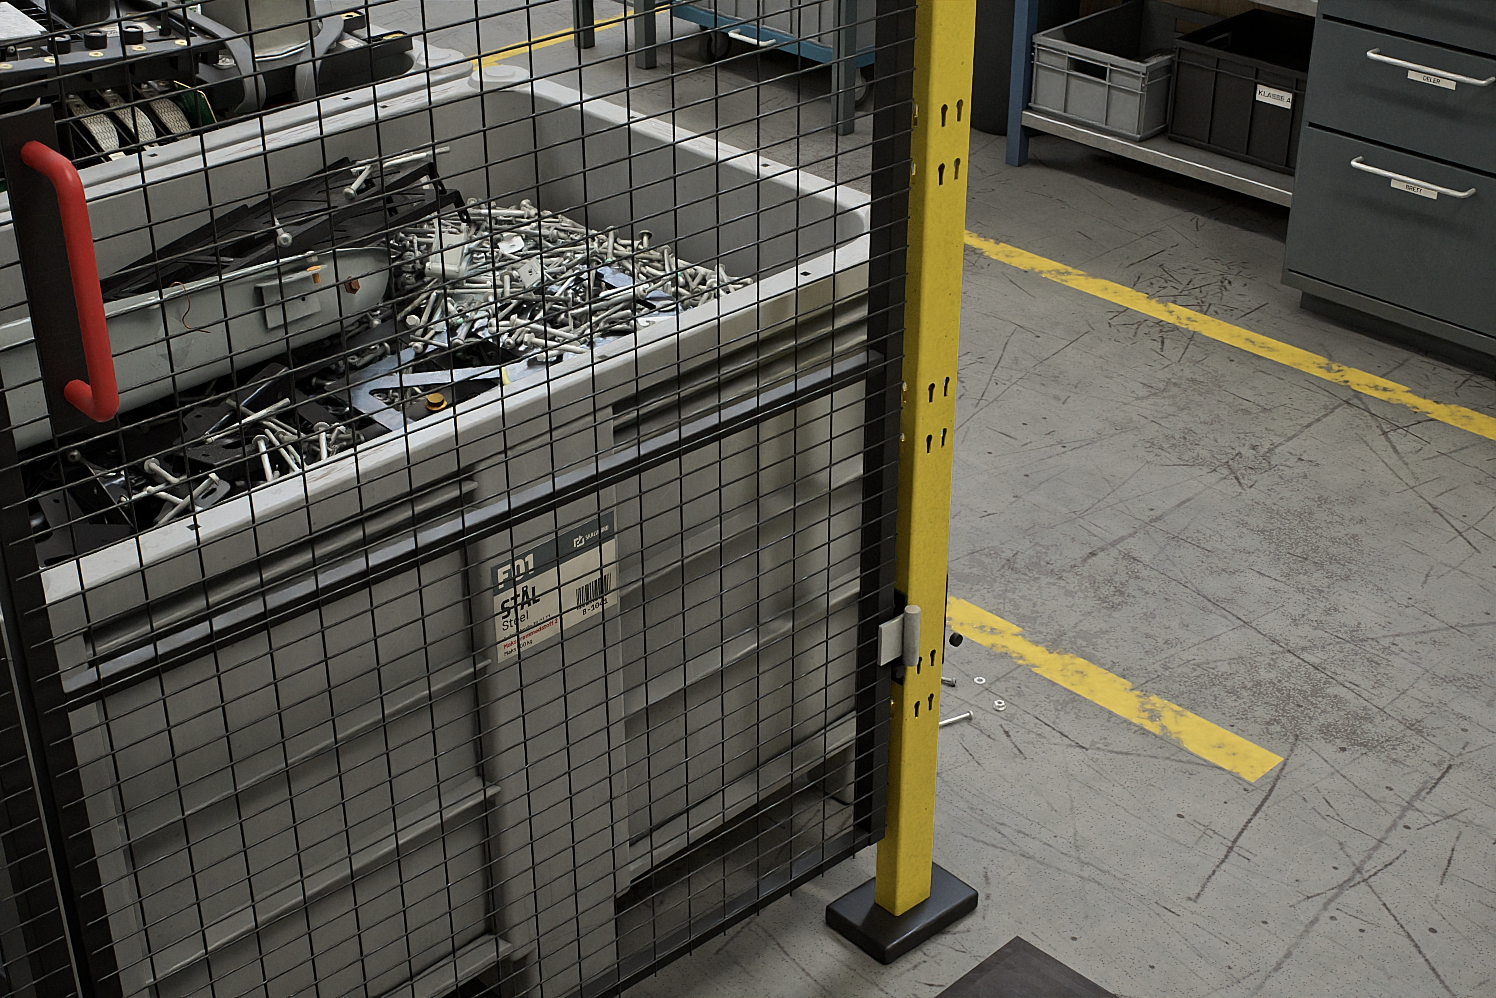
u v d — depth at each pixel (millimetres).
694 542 2341
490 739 2198
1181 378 3845
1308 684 3010
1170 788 2804
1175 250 4349
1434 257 3799
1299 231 3984
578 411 2099
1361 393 3791
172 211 2574
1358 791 2797
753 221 2599
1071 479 3524
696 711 2474
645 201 2734
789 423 2399
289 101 3010
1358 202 3871
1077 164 4771
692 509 2333
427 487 2034
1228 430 3671
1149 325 4039
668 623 2377
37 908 1700
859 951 2533
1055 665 3052
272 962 2126
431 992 2265
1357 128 3819
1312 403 3758
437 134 2820
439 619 2115
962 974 2499
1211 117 4434
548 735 2247
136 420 2530
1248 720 2935
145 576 1798
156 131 2716
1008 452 3606
